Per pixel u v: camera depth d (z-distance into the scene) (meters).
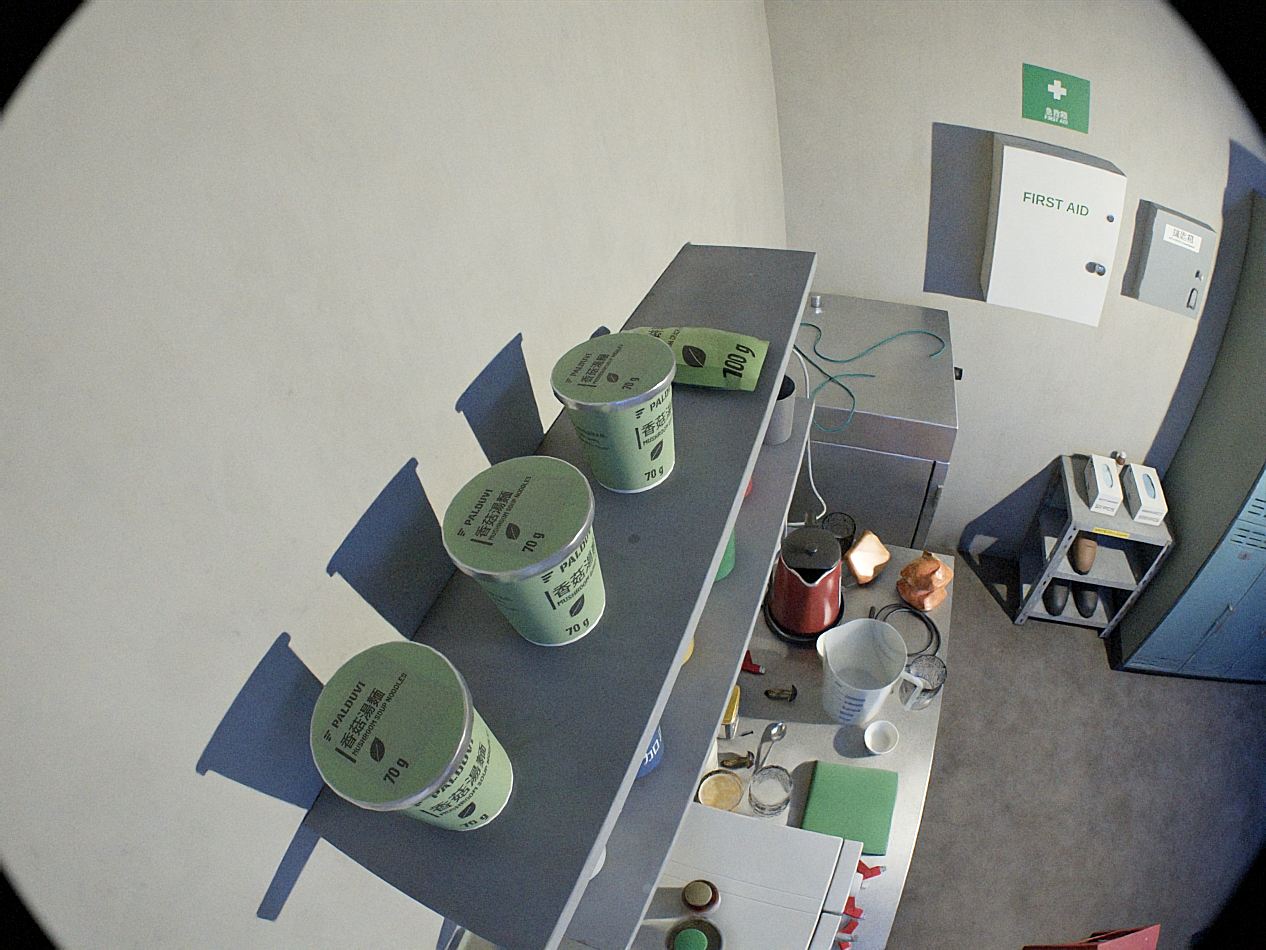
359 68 0.273
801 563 1.086
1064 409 1.576
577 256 0.570
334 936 0.352
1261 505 0.901
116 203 0.168
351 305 0.329
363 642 0.385
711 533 0.457
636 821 0.550
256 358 0.272
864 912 0.787
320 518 0.337
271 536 0.302
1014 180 1.072
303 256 0.285
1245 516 0.955
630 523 0.478
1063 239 1.106
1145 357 1.293
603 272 0.627
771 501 0.823
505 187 0.440
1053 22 0.788
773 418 0.857
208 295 0.234
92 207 0.157
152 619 0.228
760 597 0.720
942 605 1.188
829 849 0.678
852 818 0.909
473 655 0.414
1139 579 1.540
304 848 0.331
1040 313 1.282
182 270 0.216
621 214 0.639
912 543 1.483
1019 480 1.857
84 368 0.177
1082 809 1.362
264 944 0.280
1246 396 0.941
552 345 0.560
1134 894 1.041
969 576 2.134
